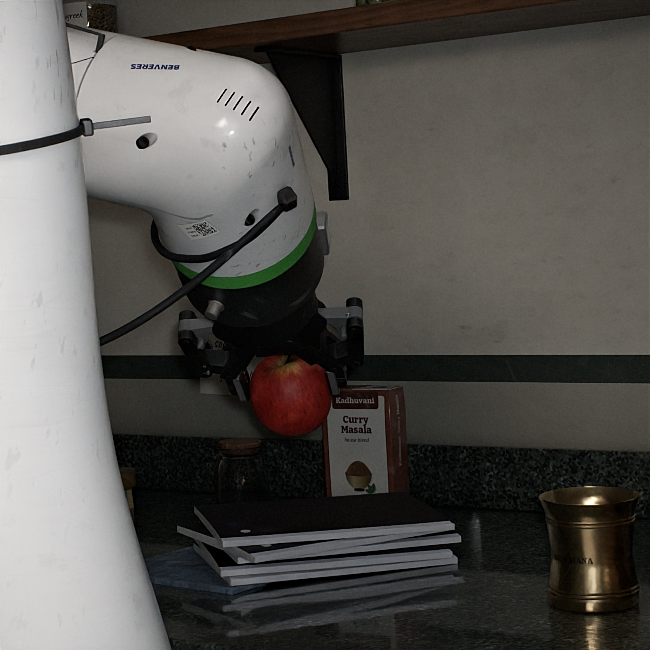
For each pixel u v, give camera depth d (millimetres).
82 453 537
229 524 1429
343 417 1658
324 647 1168
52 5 514
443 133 1697
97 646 539
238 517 1459
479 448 1690
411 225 1728
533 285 1654
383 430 1637
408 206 1728
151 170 909
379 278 1756
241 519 1449
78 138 534
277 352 1140
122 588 551
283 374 1177
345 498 1543
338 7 1756
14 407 515
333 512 1473
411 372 1744
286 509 1492
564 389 1644
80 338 534
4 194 499
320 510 1483
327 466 1673
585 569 1225
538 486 1655
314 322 1105
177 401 1929
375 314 1763
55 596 529
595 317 1619
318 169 1788
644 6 1488
